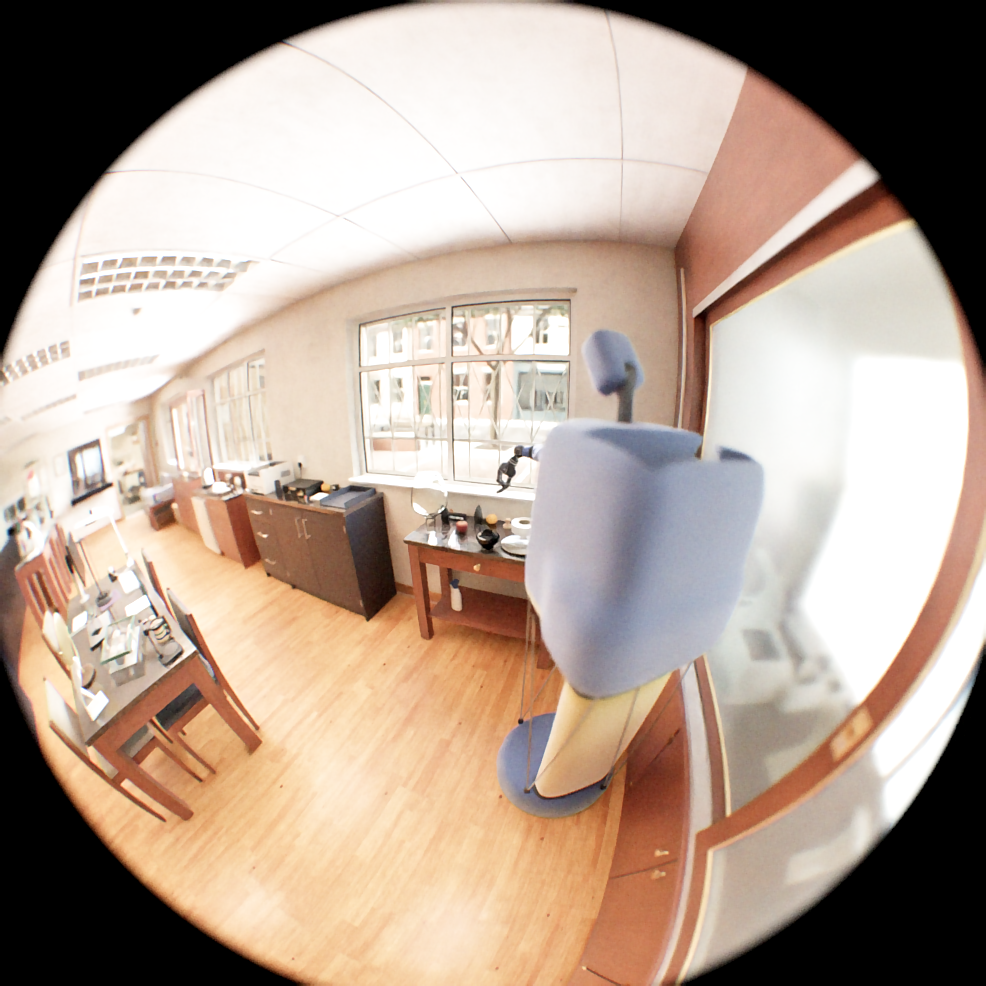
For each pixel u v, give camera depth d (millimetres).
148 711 507
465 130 456
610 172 620
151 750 480
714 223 563
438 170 676
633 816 690
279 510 2113
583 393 1575
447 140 503
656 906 212
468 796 1022
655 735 871
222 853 357
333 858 603
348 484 2335
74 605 613
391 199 842
